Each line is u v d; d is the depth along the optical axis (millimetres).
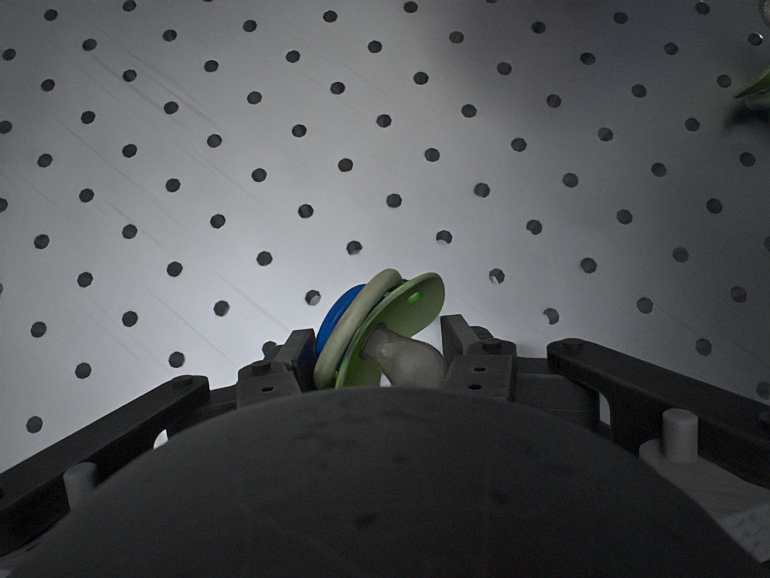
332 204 201
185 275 196
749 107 195
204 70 216
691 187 198
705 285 190
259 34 219
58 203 204
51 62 219
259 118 210
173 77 216
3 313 195
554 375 118
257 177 211
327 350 141
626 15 216
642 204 197
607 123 205
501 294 191
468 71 212
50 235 201
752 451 74
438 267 194
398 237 197
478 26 217
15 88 217
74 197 205
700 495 74
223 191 203
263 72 215
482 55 214
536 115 207
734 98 206
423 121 208
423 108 209
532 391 120
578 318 188
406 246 196
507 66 215
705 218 195
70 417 186
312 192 202
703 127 204
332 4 221
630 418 97
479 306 190
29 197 205
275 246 198
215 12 222
